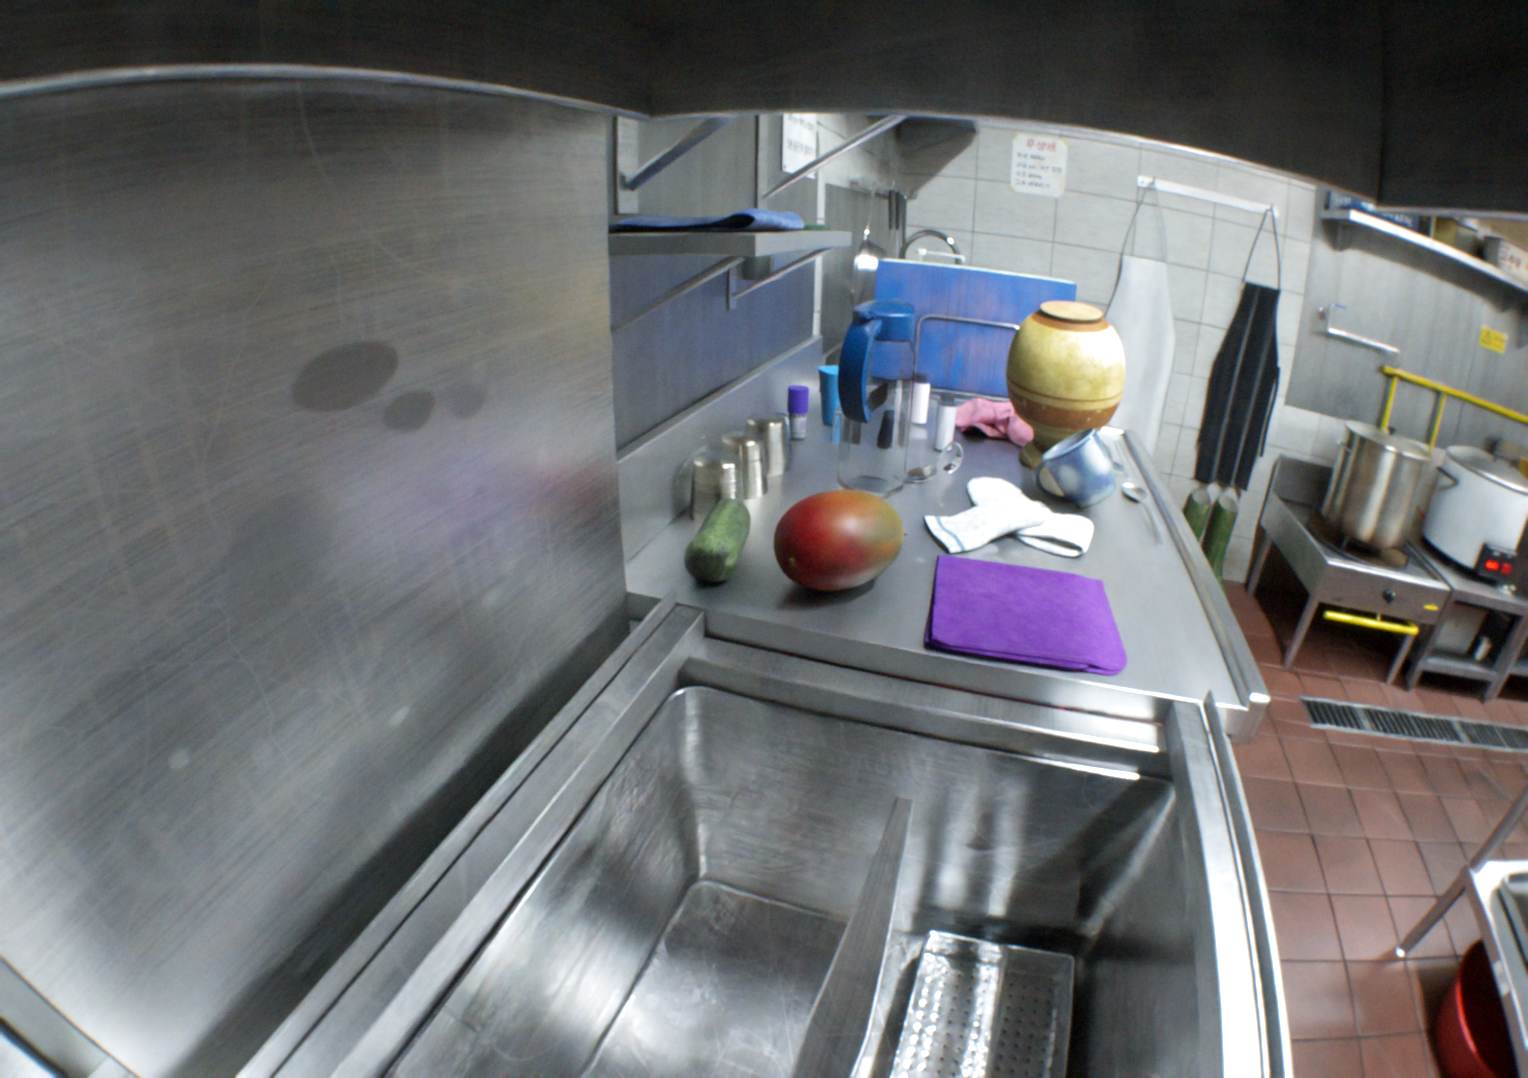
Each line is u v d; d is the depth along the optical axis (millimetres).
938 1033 598
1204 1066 257
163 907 203
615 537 587
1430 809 1202
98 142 137
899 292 1449
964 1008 624
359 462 310
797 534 653
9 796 137
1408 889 1007
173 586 216
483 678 438
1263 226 1839
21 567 146
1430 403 1774
